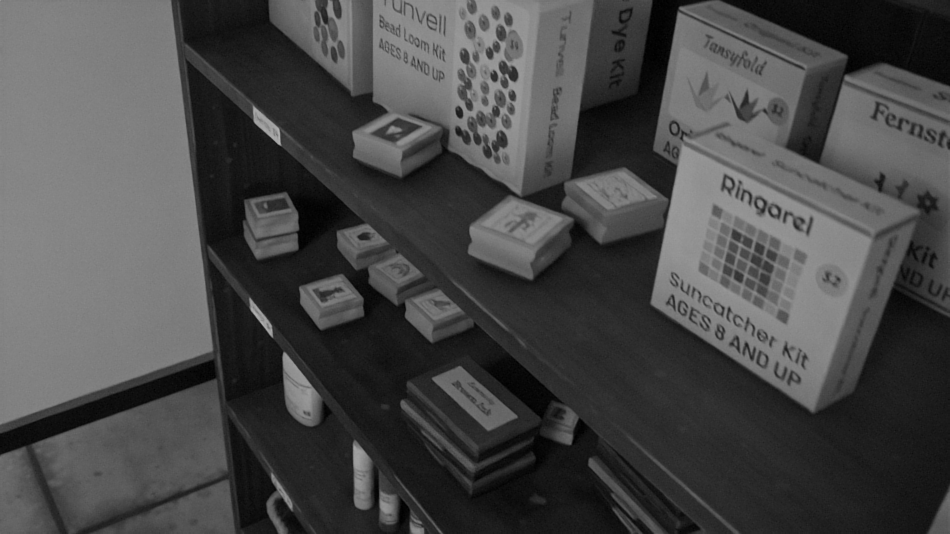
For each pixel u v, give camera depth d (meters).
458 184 0.783
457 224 0.737
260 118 0.912
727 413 0.565
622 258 0.691
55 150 1.167
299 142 0.854
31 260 1.227
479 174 0.794
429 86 0.818
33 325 1.277
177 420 2.461
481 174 0.794
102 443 2.411
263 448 1.268
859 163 0.640
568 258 0.695
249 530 1.486
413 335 1.035
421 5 0.791
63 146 1.168
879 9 0.730
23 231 1.202
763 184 0.538
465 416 0.848
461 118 0.794
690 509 0.526
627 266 0.684
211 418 2.460
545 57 0.701
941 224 0.606
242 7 1.057
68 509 2.247
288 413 1.317
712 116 0.730
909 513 0.502
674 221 0.603
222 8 1.048
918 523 0.497
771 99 0.675
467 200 0.763
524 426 0.837
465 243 0.717
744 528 0.500
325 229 1.206
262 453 1.261
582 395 0.585
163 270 1.323
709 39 0.713
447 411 0.854
